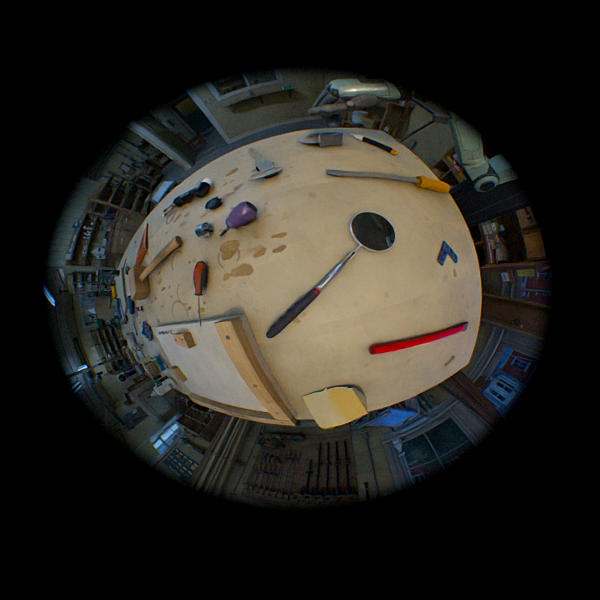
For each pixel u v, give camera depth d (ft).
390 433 1.562
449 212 0.416
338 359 0.607
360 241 0.534
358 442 1.774
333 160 0.516
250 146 0.578
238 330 0.550
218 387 0.699
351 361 0.598
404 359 0.550
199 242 0.680
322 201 0.560
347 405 0.483
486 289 1.499
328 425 0.425
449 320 0.486
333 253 0.576
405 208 0.490
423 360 0.526
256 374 0.532
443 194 0.399
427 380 0.517
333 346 0.606
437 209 0.439
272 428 3.561
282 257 0.610
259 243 0.621
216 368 0.669
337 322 0.596
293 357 0.640
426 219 0.471
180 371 0.760
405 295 0.537
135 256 0.906
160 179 4.673
